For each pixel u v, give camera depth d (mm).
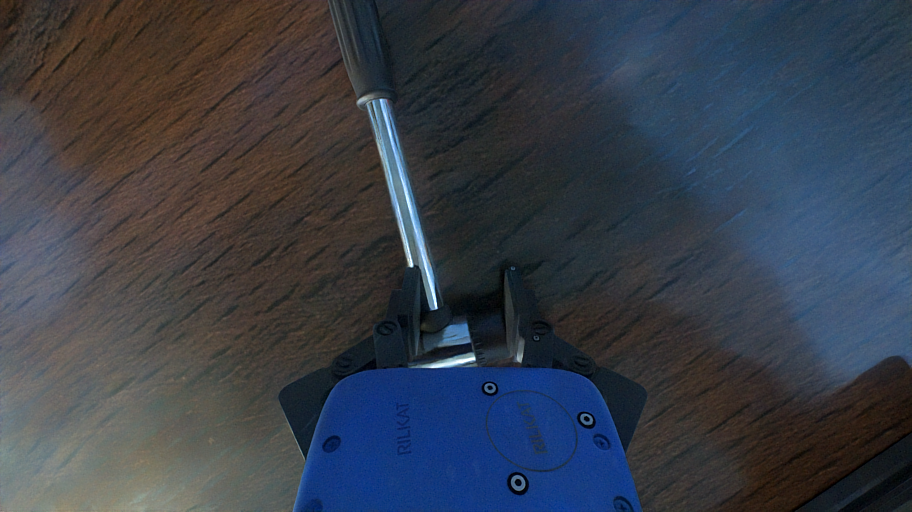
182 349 239
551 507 99
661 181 220
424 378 135
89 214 236
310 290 233
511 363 231
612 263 224
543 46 217
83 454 247
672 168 219
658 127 218
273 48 224
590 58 217
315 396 146
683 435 230
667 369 227
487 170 223
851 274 219
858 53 211
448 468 106
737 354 225
